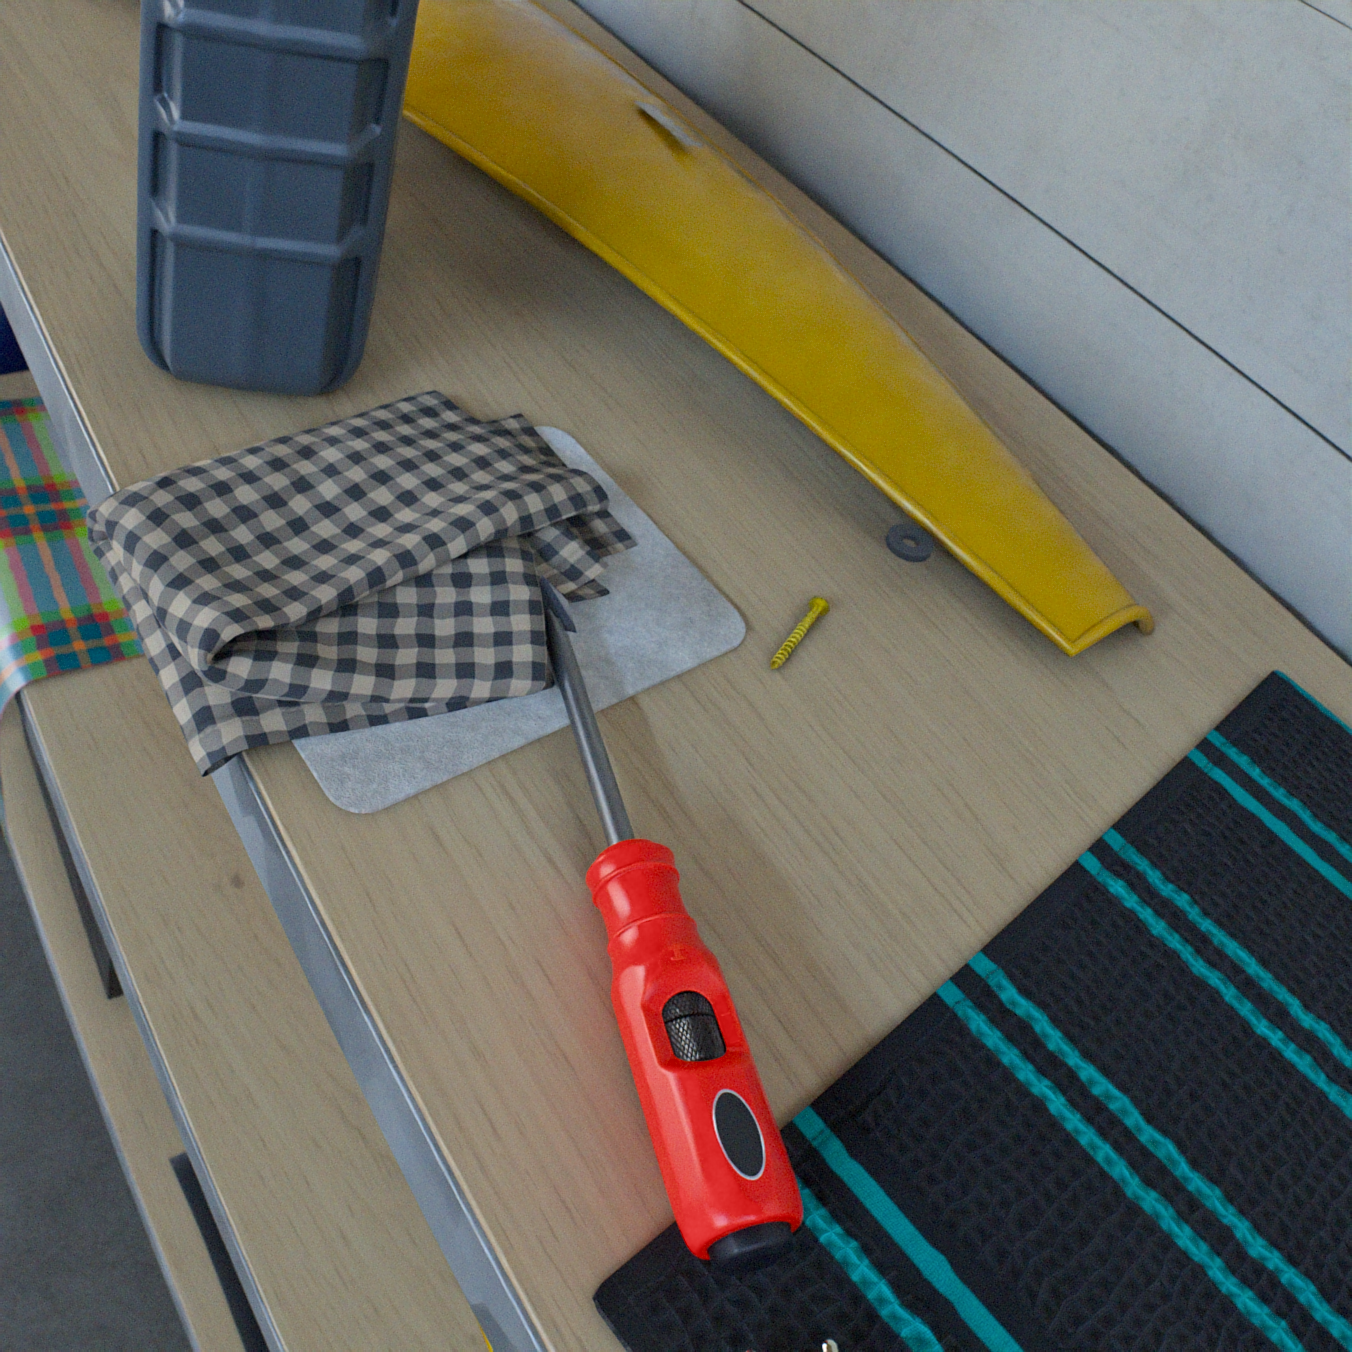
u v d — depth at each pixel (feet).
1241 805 1.407
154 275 1.466
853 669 1.450
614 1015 1.073
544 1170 0.962
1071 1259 0.979
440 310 1.803
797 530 1.614
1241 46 1.681
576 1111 1.003
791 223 1.885
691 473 1.653
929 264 2.233
